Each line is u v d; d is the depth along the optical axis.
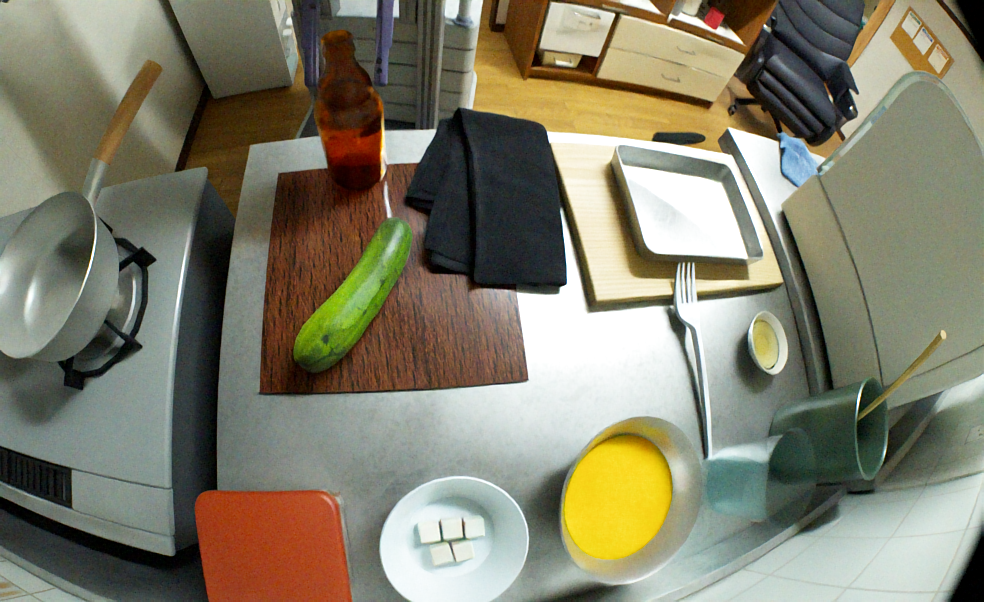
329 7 0.750
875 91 1.111
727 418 0.329
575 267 0.398
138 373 0.357
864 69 1.143
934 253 0.121
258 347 0.373
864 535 0.121
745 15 1.074
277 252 0.406
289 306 0.384
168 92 1.278
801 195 0.351
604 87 1.623
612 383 0.352
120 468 0.320
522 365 0.359
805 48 1.105
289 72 1.528
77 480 0.311
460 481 0.291
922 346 0.142
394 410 0.350
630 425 0.292
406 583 0.266
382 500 0.321
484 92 1.581
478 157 0.423
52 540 0.312
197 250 0.439
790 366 0.343
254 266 0.405
